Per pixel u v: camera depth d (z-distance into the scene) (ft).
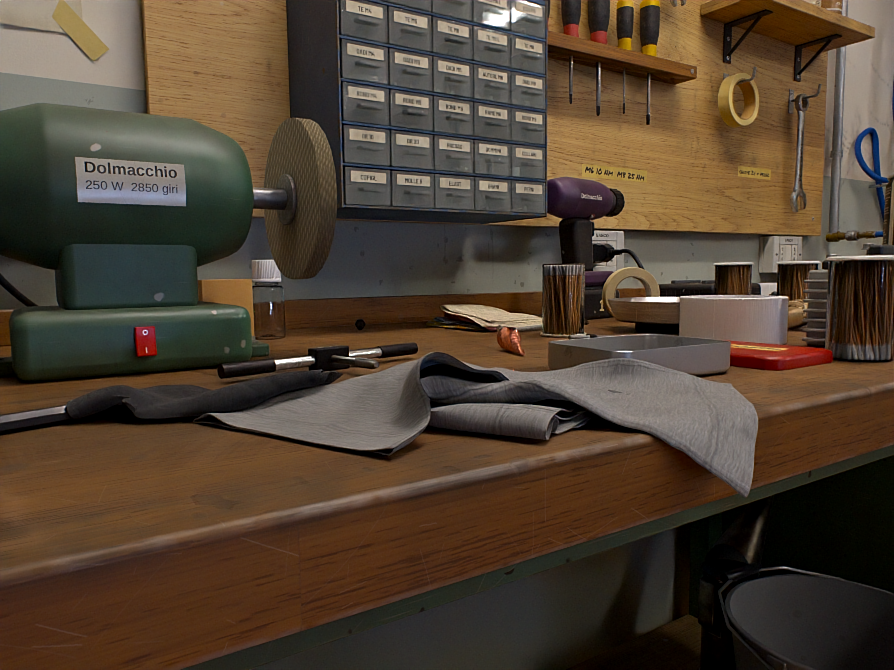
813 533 4.028
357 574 0.741
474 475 0.823
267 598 0.686
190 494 0.751
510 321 2.803
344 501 0.730
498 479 0.840
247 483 0.787
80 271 1.656
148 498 0.739
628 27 3.800
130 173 1.646
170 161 1.700
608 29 3.886
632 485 0.978
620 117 3.991
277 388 1.169
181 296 1.789
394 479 0.795
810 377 1.492
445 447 0.937
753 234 4.961
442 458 0.882
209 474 0.825
